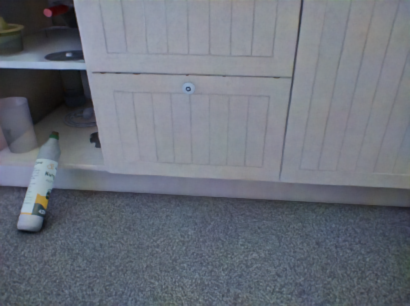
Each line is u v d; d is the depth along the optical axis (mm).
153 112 926
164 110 919
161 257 896
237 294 797
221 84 868
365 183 983
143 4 787
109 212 1054
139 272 853
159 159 1001
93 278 837
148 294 797
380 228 993
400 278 838
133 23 809
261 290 807
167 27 807
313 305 772
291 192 1086
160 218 1030
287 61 824
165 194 1135
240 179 1013
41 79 1343
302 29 784
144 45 834
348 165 957
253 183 1081
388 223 1012
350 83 838
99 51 851
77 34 1250
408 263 879
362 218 1032
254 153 963
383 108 864
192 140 959
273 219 1027
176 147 975
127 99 911
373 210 1065
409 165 941
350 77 831
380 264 876
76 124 1305
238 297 790
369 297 790
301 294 797
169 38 820
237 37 805
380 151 926
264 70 840
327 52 805
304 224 1008
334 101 865
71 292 802
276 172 990
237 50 821
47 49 1042
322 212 1056
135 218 1030
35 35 1232
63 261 884
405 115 868
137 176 1105
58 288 811
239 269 861
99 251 914
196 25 799
